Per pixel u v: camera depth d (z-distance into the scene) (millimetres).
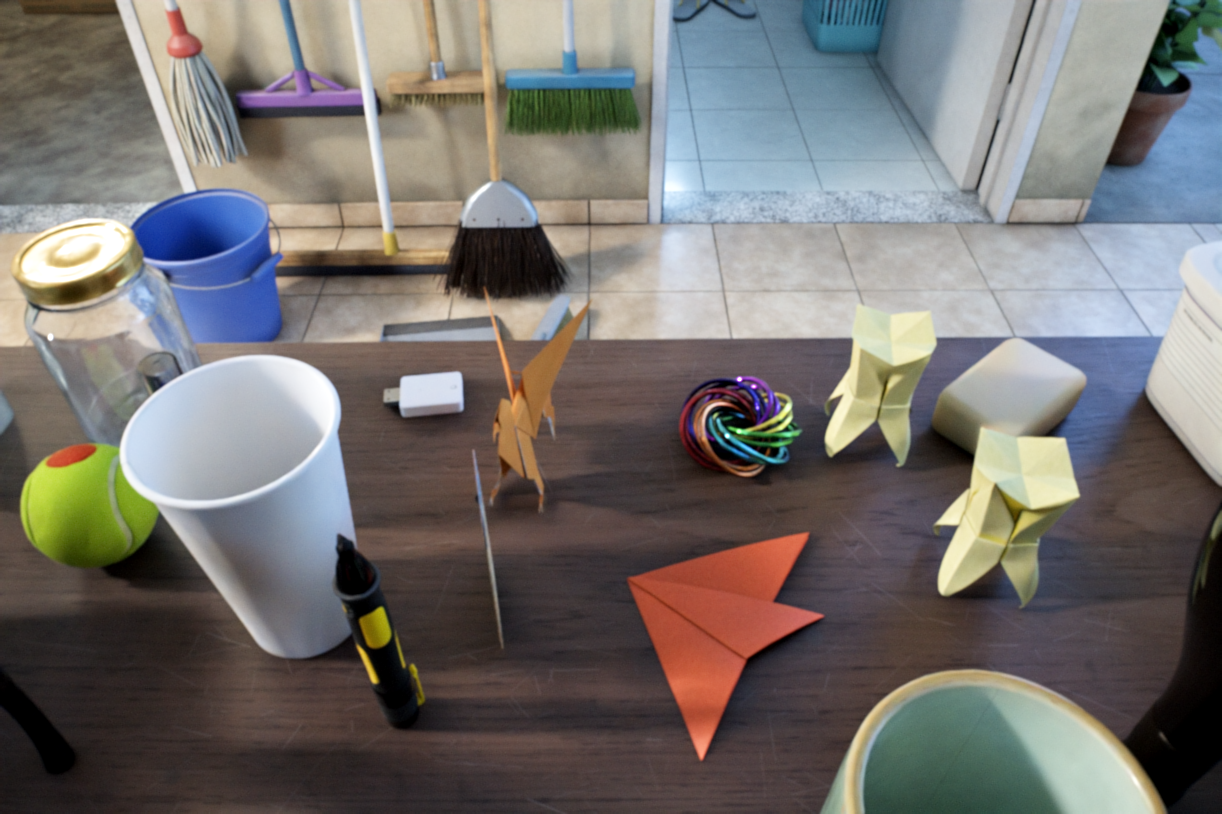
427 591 476
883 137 2470
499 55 1873
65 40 3047
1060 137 2010
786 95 2661
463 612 467
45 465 456
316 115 1907
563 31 1839
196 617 464
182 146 2007
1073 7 1802
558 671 442
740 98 2646
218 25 1819
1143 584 476
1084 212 2138
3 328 1885
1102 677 437
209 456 420
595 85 1843
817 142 2448
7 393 590
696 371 603
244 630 459
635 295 1956
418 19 1818
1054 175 2078
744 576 478
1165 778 365
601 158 2043
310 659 447
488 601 472
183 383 394
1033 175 2078
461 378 598
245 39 1841
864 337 502
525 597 473
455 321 1888
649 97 1941
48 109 2653
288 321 1896
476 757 410
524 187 2093
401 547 497
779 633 450
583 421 569
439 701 430
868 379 500
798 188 2270
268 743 414
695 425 532
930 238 2116
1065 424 565
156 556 493
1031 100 1960
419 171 2061
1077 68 1897
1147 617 461
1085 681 435
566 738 417
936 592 474
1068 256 2063
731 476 534
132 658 446
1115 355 614
